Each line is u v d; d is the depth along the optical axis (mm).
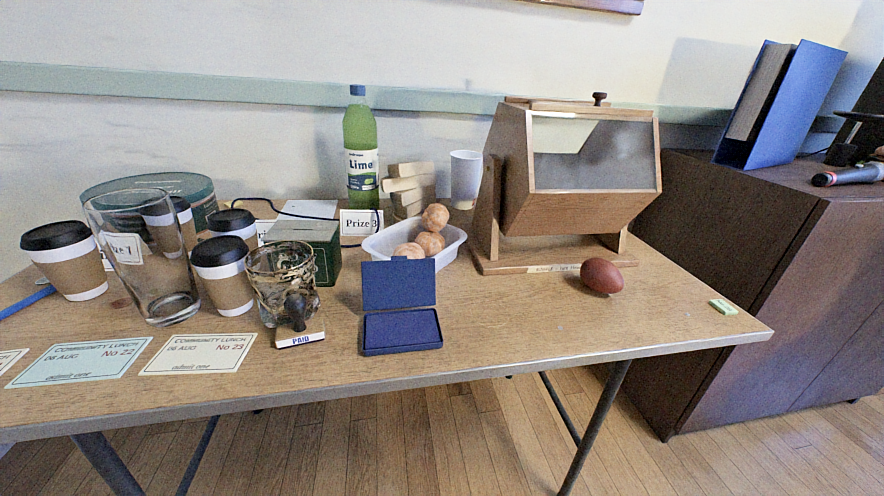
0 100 669
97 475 870
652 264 687
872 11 984
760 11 913
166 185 655
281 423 1027
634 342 478
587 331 492
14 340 402
